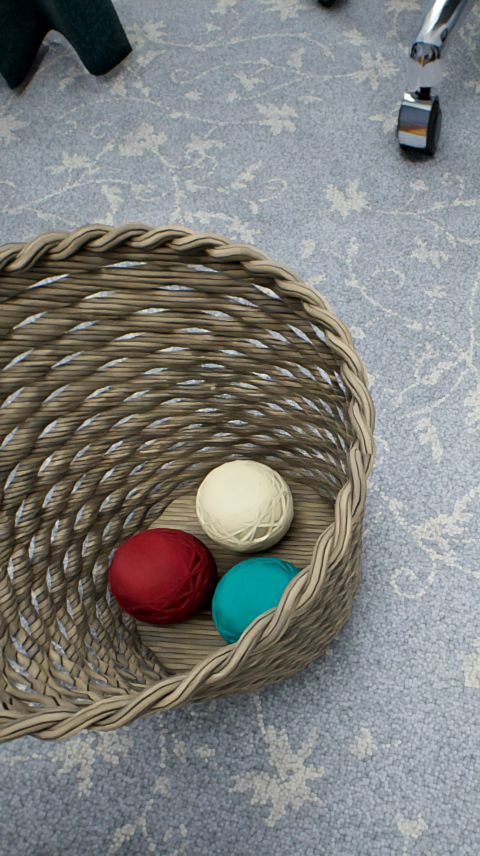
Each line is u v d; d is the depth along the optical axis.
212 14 0.721
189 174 0.617
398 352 0.532
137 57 0.690
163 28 0.711
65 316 0.302
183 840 0.385
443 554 0.460
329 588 0.262
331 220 0.593
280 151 0.630
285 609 0.200
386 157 0.627
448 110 0.655
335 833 0.387
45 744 0.407
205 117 0.651
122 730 0.411
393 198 0.604
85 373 0.334
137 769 0.401
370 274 0.566
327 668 0.427
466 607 0.444
